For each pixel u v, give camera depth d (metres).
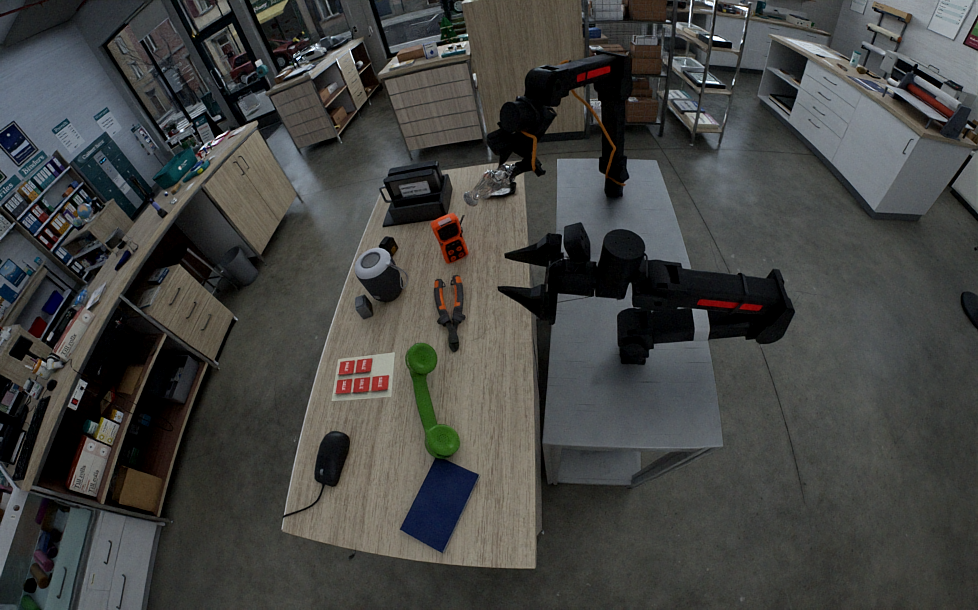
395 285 0.783
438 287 0.787
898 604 0.577
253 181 2.392
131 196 4.459
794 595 0.802
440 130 2.872
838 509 0.939
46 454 0.733
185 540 1.275
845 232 1.808
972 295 1.187
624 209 0.985
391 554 0.486
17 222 2.325
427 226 0.970
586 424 0.642
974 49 1.163
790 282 1.677
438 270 0.858
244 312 2.285
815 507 0.986
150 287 1.655
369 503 0.546
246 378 1.911
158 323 1.563
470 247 0.889
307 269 2.428
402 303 0.814
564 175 1.129
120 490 1.142
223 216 2.107
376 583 1.156
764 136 2.644
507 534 0.488
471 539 0.490
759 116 2.898
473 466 0.566
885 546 0.750
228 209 2.139
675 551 1.066
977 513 0.593
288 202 2.862
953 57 1.431
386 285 0.760
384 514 0.531
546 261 0.590
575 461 1.247
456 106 2.679
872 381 1.206
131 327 1.655
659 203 0.980
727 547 1.017
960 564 0.521
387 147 3.413
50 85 2.534
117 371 1.465
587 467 1.224
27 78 2.106
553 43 2.193
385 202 1.087
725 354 1.522
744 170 2.352
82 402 1.257
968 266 1.340
